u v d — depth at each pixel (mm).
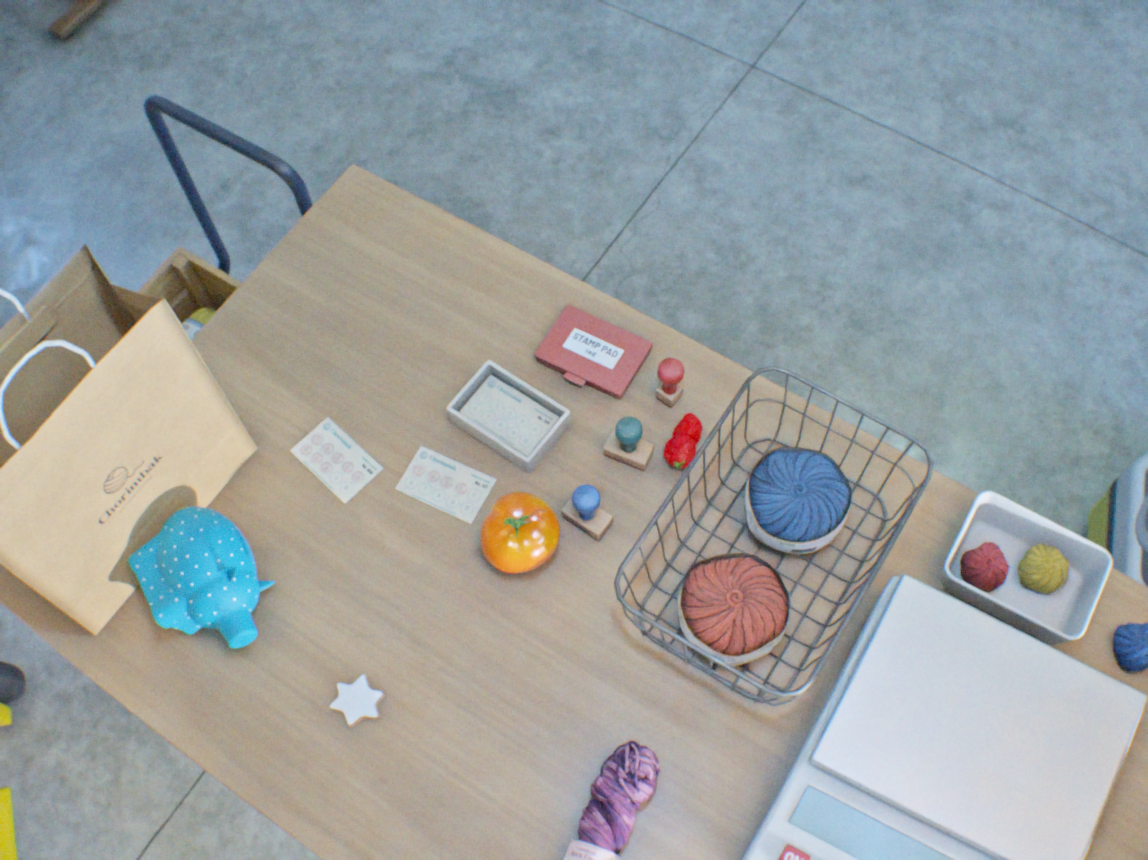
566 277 1323
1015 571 1135
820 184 2492
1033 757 967
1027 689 996
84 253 1010
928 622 1030
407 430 1241
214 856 1887
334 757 1081
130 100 2703
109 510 1058
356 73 2701
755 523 1122
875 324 2323
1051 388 2240
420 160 2565
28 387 1034
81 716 2007
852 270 2386
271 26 2794
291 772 1075
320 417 1252
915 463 1199
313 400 1262
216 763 1081
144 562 1109
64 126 2677
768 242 2425
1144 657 1053
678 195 2491
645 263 2412
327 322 1308
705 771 1063
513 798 1058
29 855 1889
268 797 1064
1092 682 995
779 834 986
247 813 1921
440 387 1263
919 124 2565
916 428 2212
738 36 2708
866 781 967
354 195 1391
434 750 1082
